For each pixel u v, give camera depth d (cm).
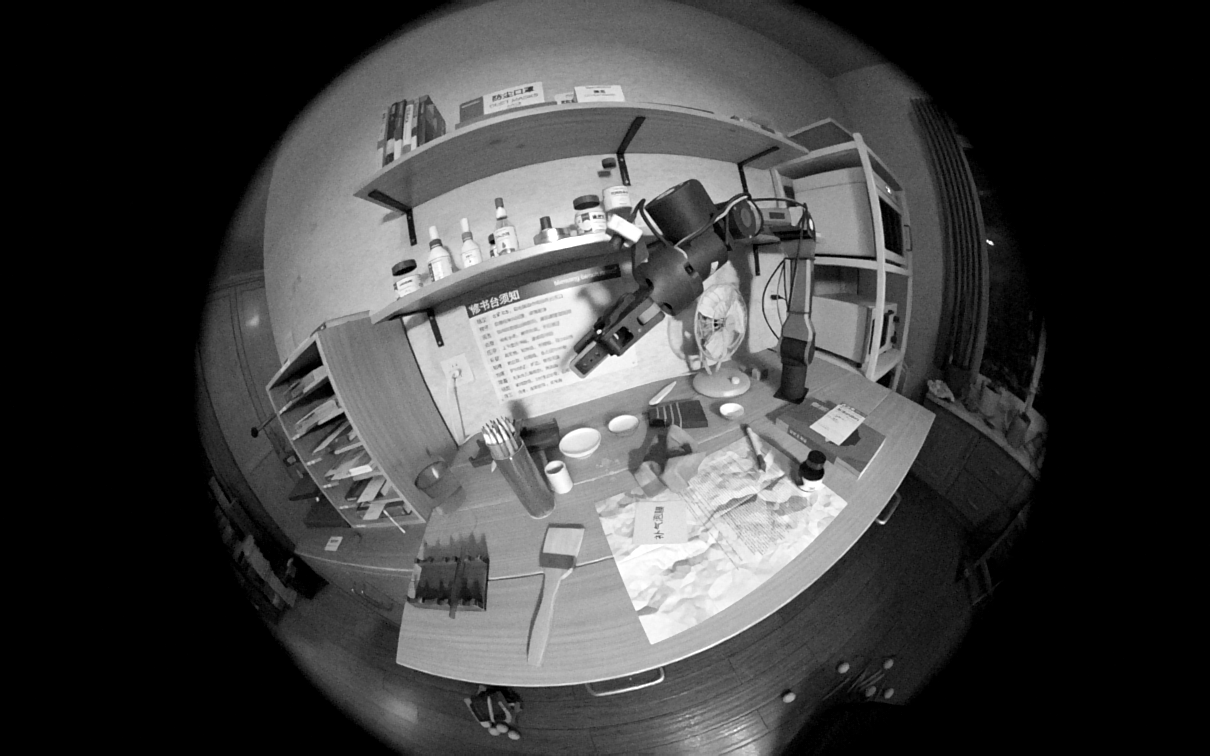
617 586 23.9
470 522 35.3
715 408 55.0
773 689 26.0
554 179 45.0
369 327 33.4
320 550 21.6
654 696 35.9
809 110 38.4
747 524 27.7
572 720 27.3
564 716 28.7
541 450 52.7
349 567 22.8
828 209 44.1
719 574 22.5
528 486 32.6
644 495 36.9
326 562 20.3
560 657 15.6
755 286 71.0
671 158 48.2
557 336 61.9
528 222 48.5
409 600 17.6
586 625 19.4
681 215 19.6
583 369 23.9
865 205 31.3
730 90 35.8
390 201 26.9
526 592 23.6
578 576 25.7
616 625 19.2
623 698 36.3
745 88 34.8
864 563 50.8
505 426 31.1
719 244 22.1
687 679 40.1
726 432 46.8
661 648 15.9
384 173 17.9
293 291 24.9
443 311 50.9
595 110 25.2
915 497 57.5
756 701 24.2
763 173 53.9
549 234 36.6
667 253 22.3
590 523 33.7
